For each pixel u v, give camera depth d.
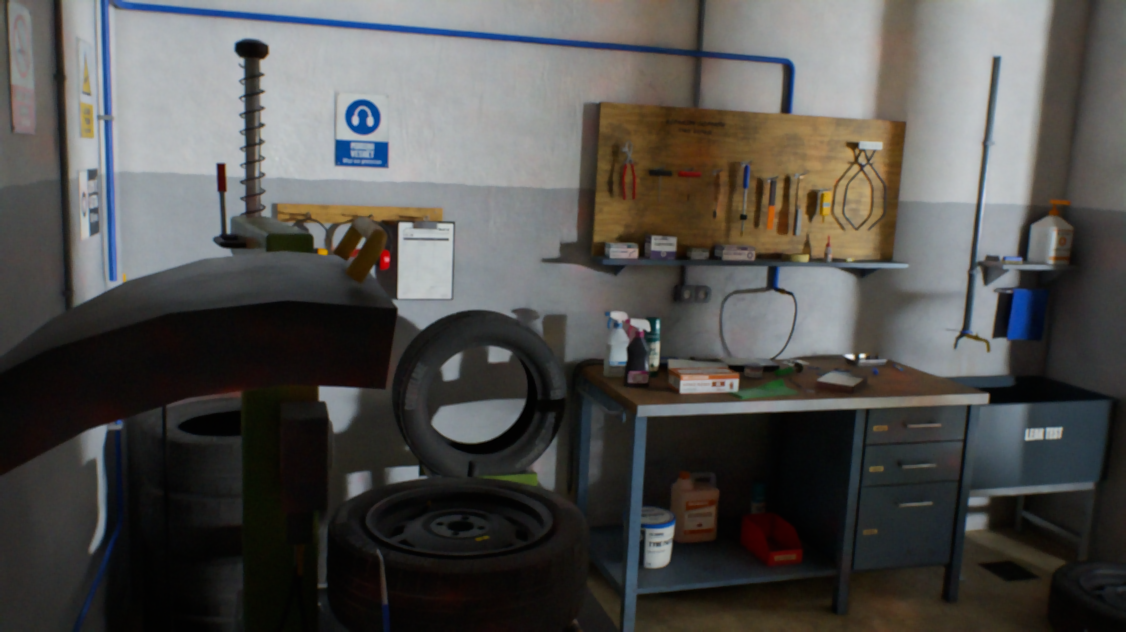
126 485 3.498
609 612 3.700
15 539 2.006
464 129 3.690
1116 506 4.307
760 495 4.155
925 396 3.673
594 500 4.114
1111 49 4.324
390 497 2.350
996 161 4.429
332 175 3.575
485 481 2.493
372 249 0.831
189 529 2.991
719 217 4.011
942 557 3.874
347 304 0.742
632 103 3.870
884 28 4.146
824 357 4.333
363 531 2.175
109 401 0.691
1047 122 4.476
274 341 0.723
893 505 3.760
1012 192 4.484
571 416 3.902
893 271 4.364
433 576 1.946
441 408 3.847
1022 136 4.448
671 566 3.720
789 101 4.044
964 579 4.147
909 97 4.239
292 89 3.484
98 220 2.944
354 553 2.024
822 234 4.168
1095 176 4.411
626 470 4.135
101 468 2.998
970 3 4.250
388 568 1.970
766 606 3.811
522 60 3.711
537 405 3.476
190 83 3.382
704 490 3.950
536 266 3.865
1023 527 4.711
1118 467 4.296
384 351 0.747
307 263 0.990
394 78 3.582
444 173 3.695
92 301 0.976
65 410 0.684
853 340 4.363
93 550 2.862
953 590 3.914
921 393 3.703
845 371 4.046
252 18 3.373
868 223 4.226
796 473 4.135
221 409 3.411
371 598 1.997
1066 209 4.573
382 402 3.773
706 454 4.238
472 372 3.860
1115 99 4.304
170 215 3.434
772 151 4.032
